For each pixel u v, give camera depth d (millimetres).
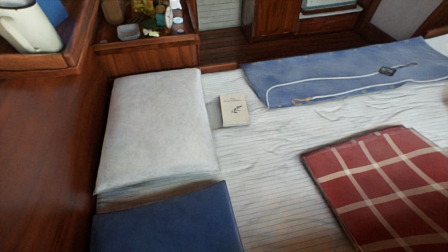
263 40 2837
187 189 817
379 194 761
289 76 1210
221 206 670
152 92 940
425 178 798
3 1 539
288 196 796
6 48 560
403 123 1005
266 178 841
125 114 878
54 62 505
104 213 711
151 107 879
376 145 867
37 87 606
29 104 565
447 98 1094
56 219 587
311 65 1276
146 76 1029
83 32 598
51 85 666
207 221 628
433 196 762
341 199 751
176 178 845
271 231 725
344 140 947
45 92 632
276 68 1259
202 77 1232
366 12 2751
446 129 977
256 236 716
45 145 591
